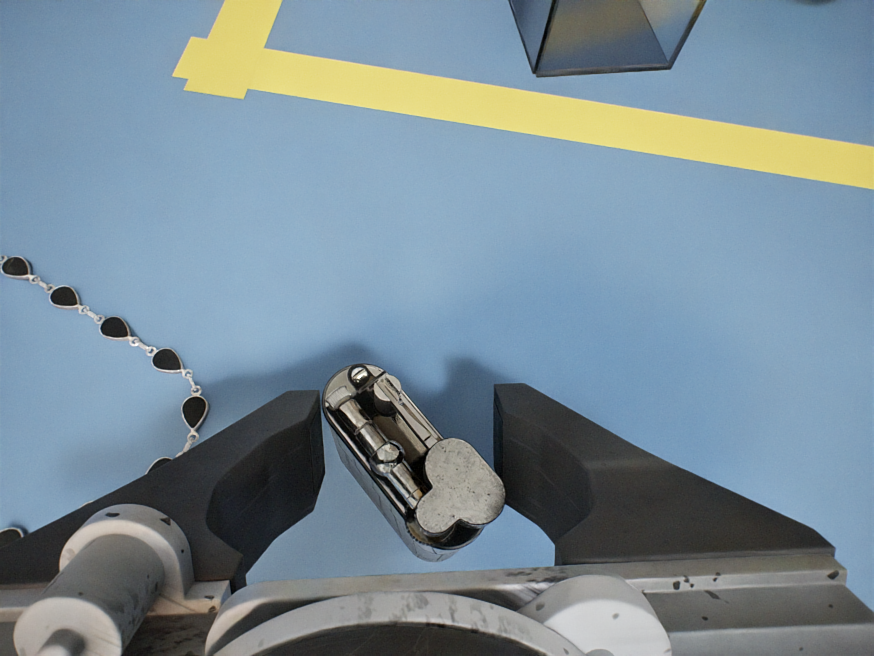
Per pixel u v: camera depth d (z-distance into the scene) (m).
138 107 0.268
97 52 0.281
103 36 0.286
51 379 0.208
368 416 0.151
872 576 0.200
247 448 0.125
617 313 0.239
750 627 0.076
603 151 0.278
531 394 0.153
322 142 0.267
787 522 0.094
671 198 0.268
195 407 0.205
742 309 0.244
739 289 0.249
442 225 0.251
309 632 0.054
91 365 0.212
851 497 0.212
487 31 0.310
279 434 0.133
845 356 0.238
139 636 0.077
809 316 0.245
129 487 0.110
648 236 0.257
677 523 0.095
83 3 0.296
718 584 0.083
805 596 0.082
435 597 0.058
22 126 0.258
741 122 0.294
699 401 0.224
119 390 0.208
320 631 0.054
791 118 0.298
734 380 0.229
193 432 0.202
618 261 0.250
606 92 0.296
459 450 0.144
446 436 0.210
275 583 0.066
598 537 0.092
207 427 0.205
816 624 0.076
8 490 0.191
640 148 0.280
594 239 0.254
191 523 0.098
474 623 0.055
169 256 0.234
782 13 0.337
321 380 0.216
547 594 0.063
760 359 0.234
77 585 0.068
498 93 0.290
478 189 0.262
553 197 0.263
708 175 0.276
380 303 0.232
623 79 0.301
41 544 0.093
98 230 0.237
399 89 0.286
